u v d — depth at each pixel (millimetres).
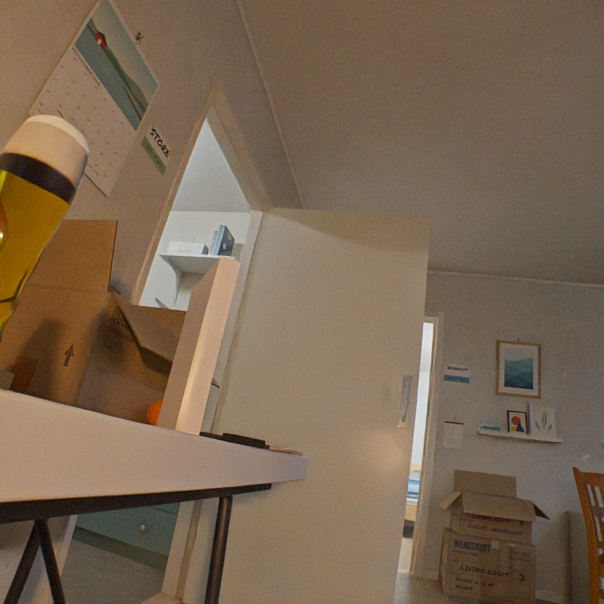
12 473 154
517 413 3022
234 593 1599
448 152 2261
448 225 2936
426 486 2964
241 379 1957
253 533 1683
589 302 3243
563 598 2507
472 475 2912
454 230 2980
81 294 656
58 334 634
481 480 2882
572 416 2943
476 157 2249
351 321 1981
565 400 2998
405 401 1750
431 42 1657
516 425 2969
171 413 419
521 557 2363
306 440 1803
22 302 675
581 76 1647
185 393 387
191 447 313
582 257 2948
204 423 1962
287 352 1973
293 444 1805
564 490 2763
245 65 1783
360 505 1663
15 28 719
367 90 1970
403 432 1750
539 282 3381
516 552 2380
